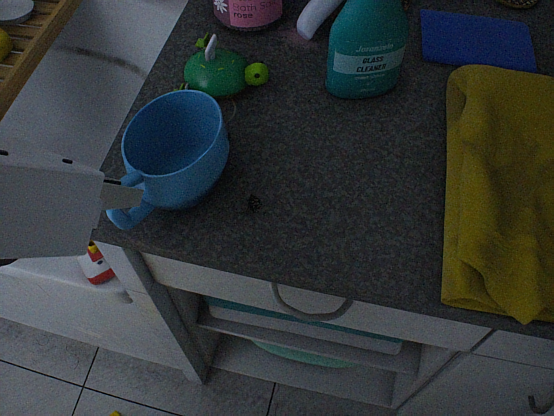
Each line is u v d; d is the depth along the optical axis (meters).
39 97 1.510
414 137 0.639
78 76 1.401
